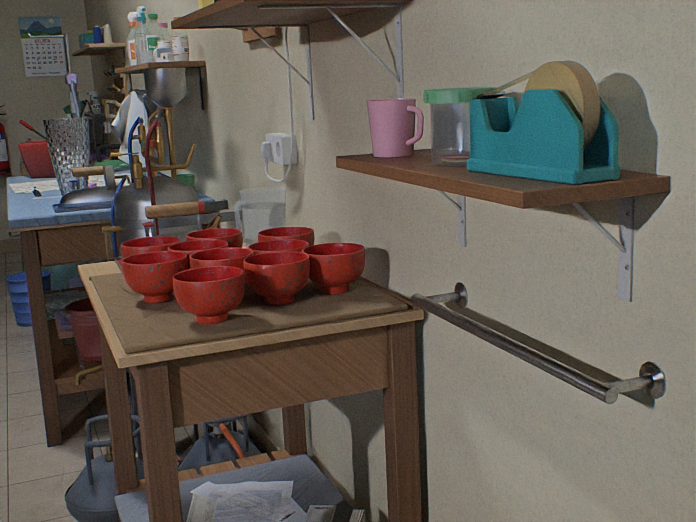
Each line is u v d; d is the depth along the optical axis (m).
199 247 1.803
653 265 0.981
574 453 1.174
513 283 1.268
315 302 1.579
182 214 2.050
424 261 1.542
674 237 0.945
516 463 1.324
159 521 1.446
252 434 2.981
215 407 1.463
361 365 1.553
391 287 1.697
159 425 1.416
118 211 2.638
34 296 2.918
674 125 0.925
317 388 1.528
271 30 2.180
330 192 1.962
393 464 1.611
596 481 1.135
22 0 6.489
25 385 3.677
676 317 0.957
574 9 1.059
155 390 1.403
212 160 3.085
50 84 6.664
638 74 0.967
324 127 1.947
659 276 0.974
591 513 1.155
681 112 0.913
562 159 0.912
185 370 1.431
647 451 1.031
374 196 1.722
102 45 4.735
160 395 1.407
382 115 1.277
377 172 1.210
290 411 2.282
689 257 0.927
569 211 1.118
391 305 1.534
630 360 1.040
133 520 1.976
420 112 1.262
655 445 1.016
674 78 0.917
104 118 6.107
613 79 1.007
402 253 1.627
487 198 0.935
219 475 2.179
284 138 2.140
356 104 1.752
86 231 2.958
